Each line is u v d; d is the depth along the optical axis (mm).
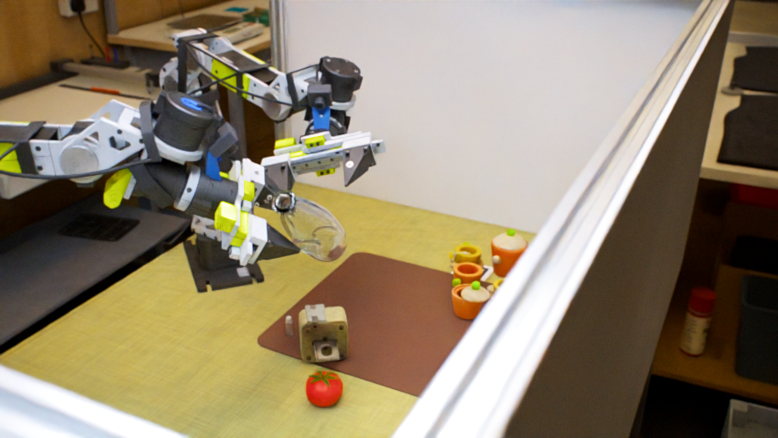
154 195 930
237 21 2959
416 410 312
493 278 1528
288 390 1205
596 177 541
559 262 425
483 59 1608
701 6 1130
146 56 2993
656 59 1457
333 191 1899
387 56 1703
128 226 2800
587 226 467
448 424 315
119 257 2597
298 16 1763
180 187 942
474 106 1657
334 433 1119
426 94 1697
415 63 1680
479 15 1575
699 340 2230
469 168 1720
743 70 2678
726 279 2282
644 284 808
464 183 1740
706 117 1276
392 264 1568
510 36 1564
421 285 1494
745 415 1142
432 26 1629
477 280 1460
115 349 1295
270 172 1164
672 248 1153
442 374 334
